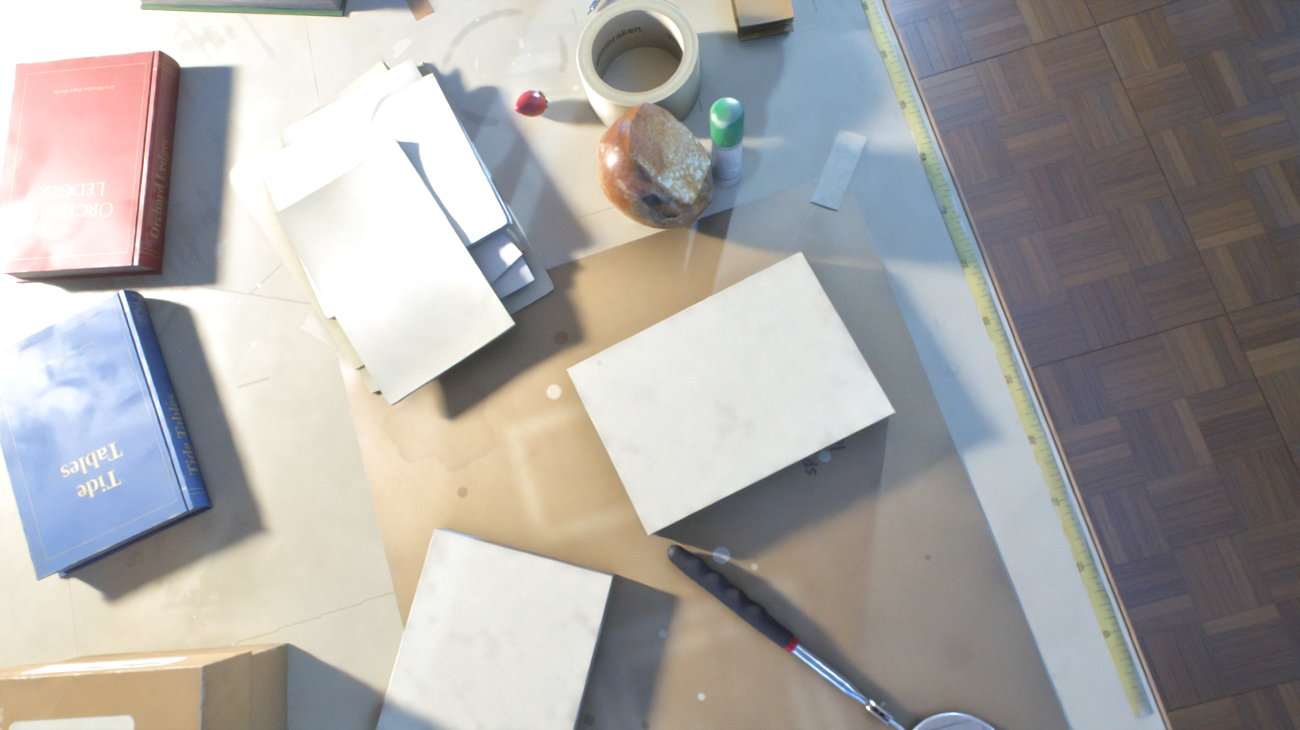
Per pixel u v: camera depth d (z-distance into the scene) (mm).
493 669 528
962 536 527
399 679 533
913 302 559
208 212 635
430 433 580
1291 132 1302
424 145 600
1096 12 1377
